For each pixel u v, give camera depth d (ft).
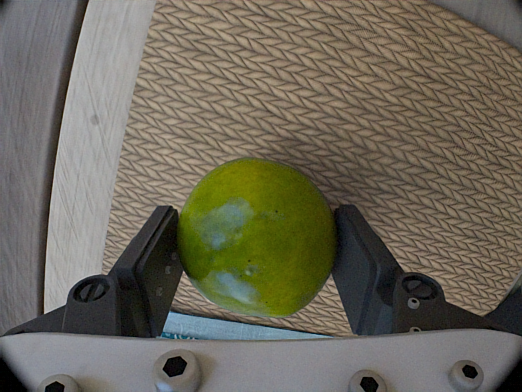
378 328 0.238
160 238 0.288
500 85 0.363
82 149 0.437
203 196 0.296
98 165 0.443
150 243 0.273
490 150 0.389
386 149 0.398
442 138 0.389
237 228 0.269
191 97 0.394
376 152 0.400
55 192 0.461
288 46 0.369
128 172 0.429
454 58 0.359
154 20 0.368
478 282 0.449
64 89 0.422
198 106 0.397
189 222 0.294
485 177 0.400
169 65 0.384
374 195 0.417
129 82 0.405
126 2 0.374
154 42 0.376
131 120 0.407
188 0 0.359
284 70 0.378
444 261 0.441
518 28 0.349
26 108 0.422
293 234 0.272
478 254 0.435
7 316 0.557
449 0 0.350
